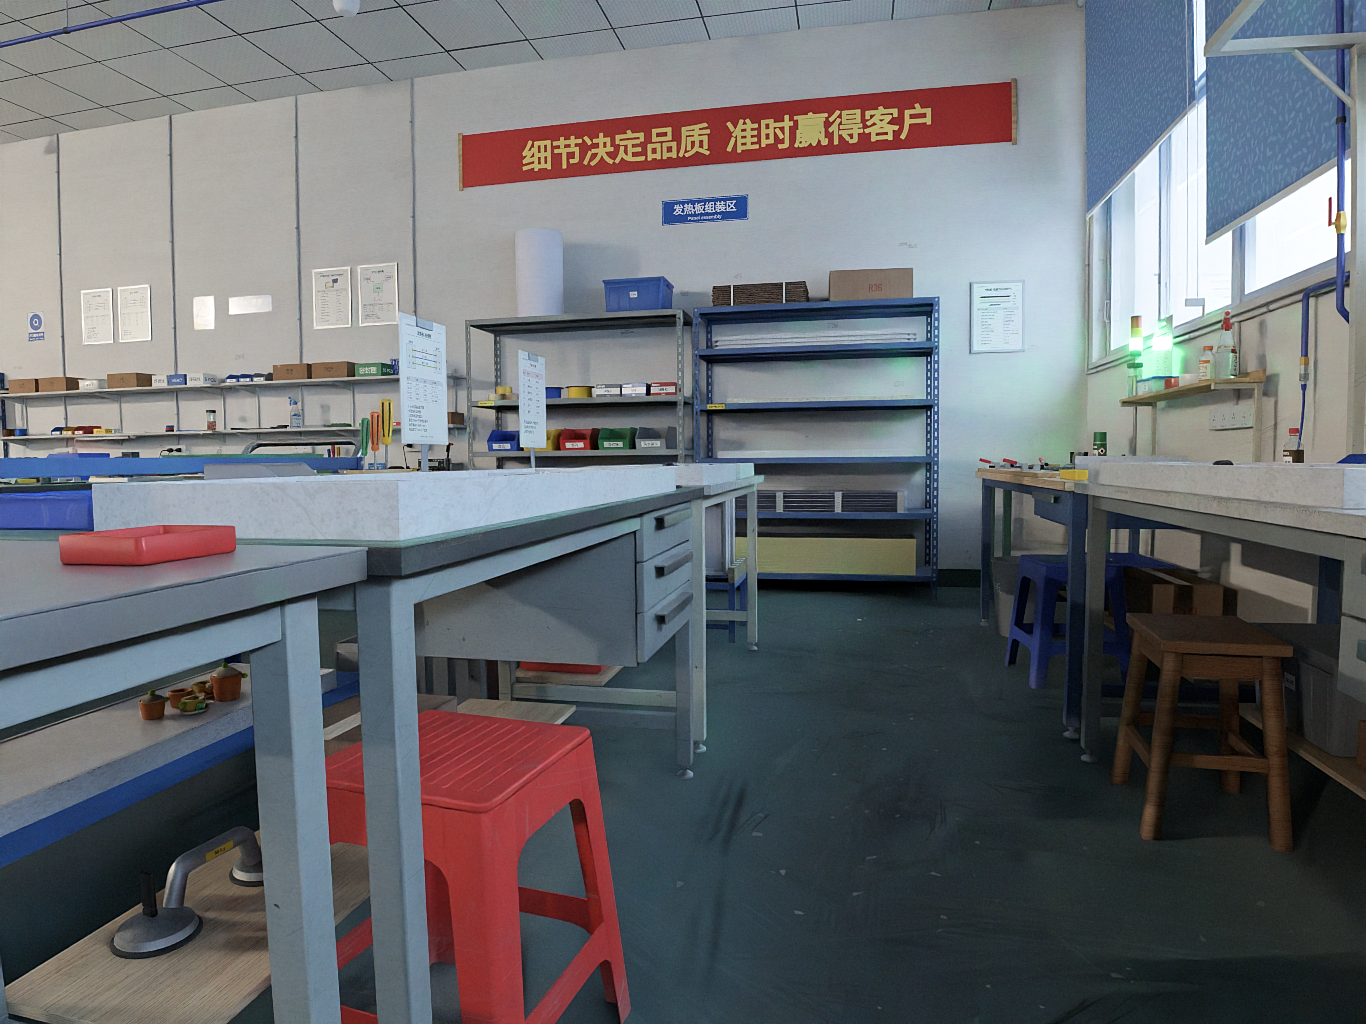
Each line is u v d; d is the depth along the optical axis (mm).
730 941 1420
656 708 2789
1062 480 2429
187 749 1794
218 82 5843
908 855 1724
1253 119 2757
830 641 3783
